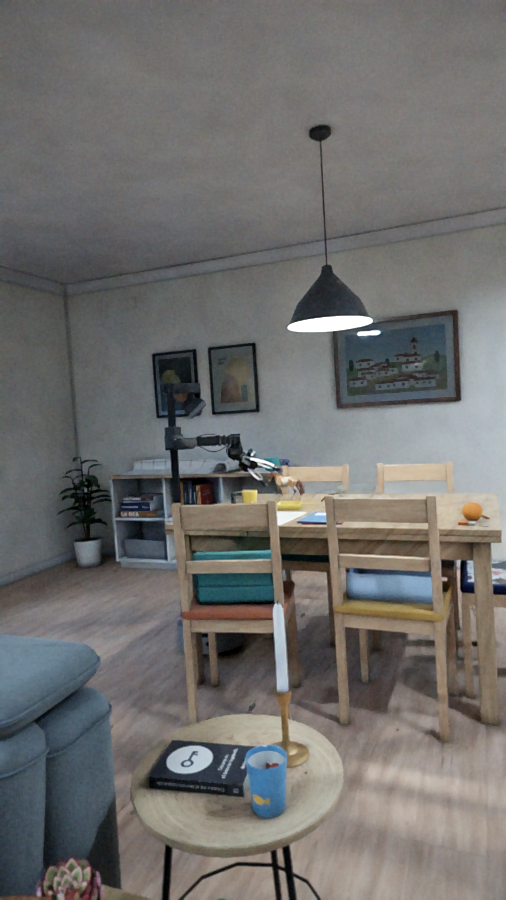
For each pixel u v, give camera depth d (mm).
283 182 3279
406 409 4351
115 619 3650
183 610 2284
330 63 2194
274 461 4373
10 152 2743
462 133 2831
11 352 4778
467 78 2359
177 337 5016
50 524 5123
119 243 4208
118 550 4925
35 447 4988
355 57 2168
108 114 2455
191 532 2597
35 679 1026
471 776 1927
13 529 4728
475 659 2784
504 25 2048
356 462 4519
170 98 2361
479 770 1956
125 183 3164
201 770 1130
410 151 2989
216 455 4960
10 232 3846
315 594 3898
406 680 2612
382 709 2376
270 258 4641
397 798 1840
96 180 3104
